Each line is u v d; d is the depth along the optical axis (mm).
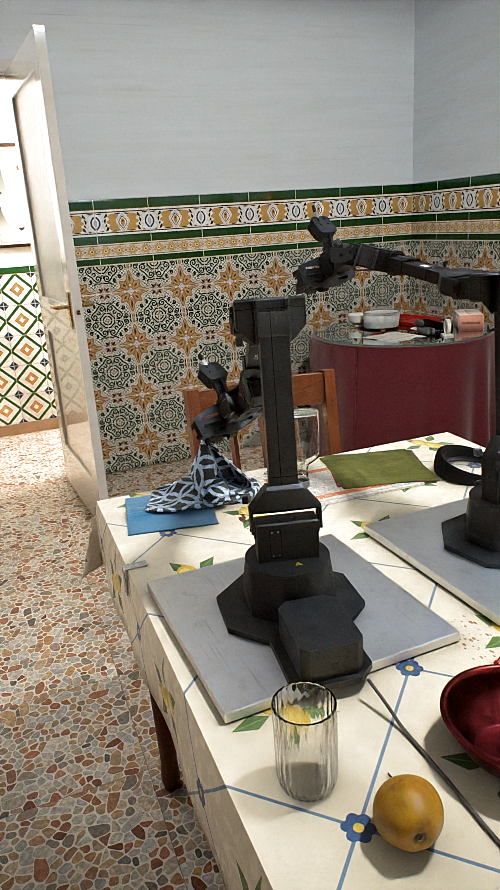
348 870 602
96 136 3316
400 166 3951
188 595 1033
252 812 667
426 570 1071
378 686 832
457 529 1168
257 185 3674
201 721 793
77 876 1433
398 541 1159
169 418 3845
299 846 628
